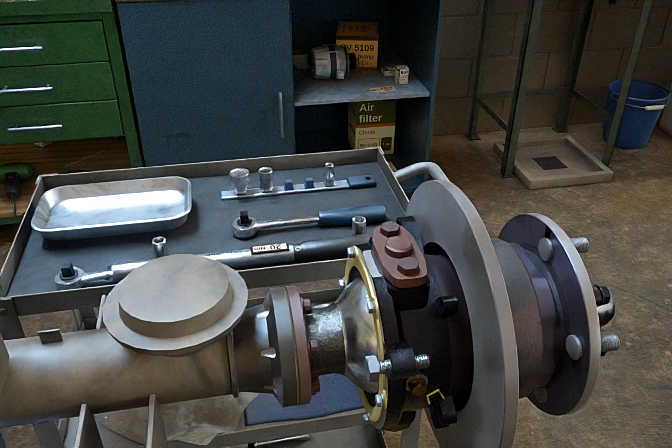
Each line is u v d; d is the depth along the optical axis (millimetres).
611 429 1651
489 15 2851
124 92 2102
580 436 1632
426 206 649
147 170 1123
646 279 2191
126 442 1057
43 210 994
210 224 1015
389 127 2715
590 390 576
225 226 1010
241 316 549
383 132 2723
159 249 907
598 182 2768
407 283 545
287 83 2174
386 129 2718
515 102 2627
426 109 2397
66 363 549
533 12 2421
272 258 904
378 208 1012
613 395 1749
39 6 1882
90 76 2038
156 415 558
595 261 2280
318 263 883
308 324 595
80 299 838
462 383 585
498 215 2543
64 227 977
